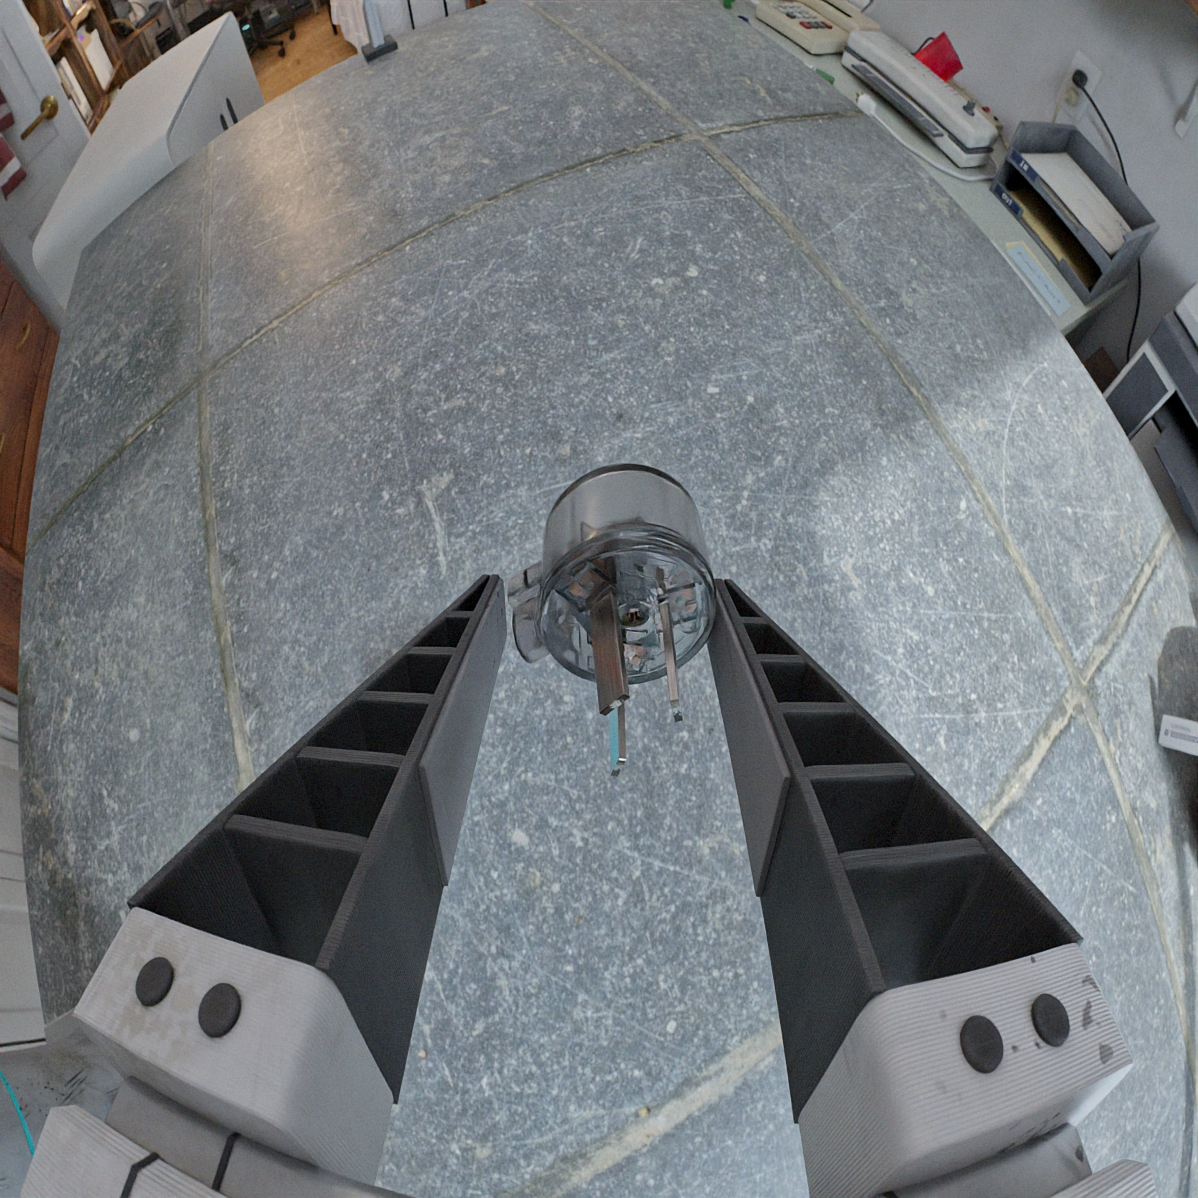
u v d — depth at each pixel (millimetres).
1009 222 604
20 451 898
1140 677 315
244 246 503
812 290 433
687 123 527
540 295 434
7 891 874
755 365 405
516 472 381
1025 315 438
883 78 683
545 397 400
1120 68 407
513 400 400
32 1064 174
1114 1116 218
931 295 438
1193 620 326
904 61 644
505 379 407
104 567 384
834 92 575
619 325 420
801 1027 51
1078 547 352
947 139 630
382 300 446
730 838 306
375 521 375
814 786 60
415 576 361
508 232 464
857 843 64
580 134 520
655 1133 260
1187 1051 216
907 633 336
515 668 340
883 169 510
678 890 299
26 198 846
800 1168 247
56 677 355
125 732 337
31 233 927
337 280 461
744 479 373
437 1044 278
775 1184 245
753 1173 249
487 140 525
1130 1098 219
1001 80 664
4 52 526
